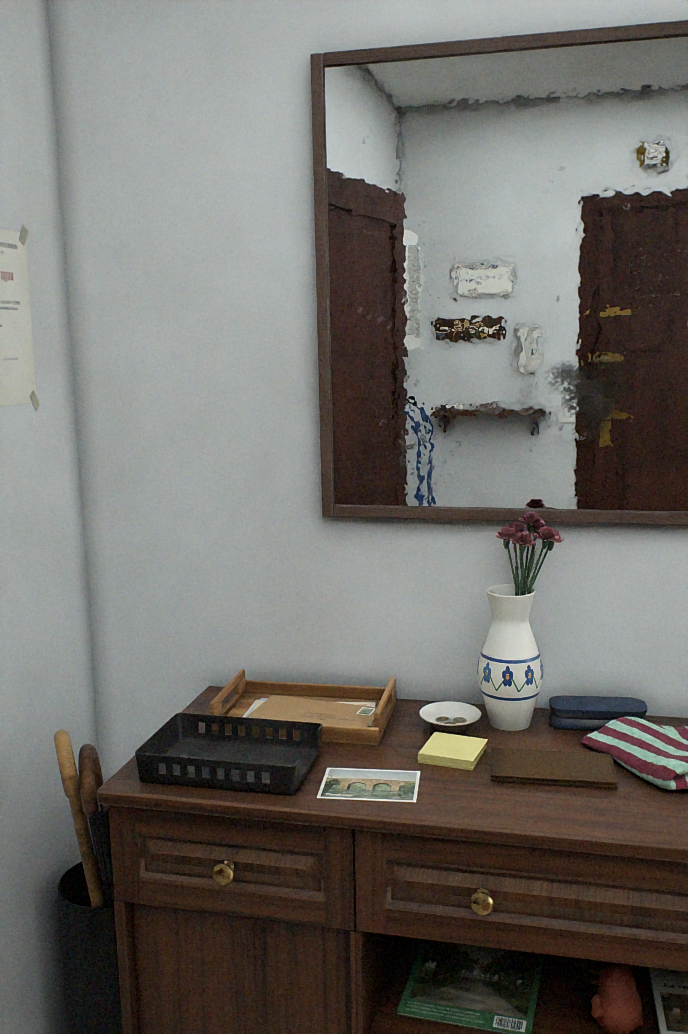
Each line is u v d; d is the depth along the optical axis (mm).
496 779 1517
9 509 1718
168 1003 1597
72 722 1947
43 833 1851
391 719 1771
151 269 1842
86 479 1952
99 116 1813
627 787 1490
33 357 1780
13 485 1728
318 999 1530
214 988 1571
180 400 1875
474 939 1427
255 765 1485
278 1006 1549
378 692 1847
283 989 1542
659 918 1356
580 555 1750
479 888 1411
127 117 1801
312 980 1526
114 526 1956
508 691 1679
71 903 1785
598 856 1360
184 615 1955
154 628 1975
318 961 1518
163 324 1856
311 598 1885
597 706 1709
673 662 1746
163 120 1786
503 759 1564
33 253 1774
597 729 1701
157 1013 1606
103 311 1880
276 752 1632
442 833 1395
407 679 1868
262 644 1926
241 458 1867
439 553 1810
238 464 1871
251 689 1898
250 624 1924
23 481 1759
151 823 1520
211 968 1566
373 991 1566
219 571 1920
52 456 1852
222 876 1469
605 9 1585
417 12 1652
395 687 1834
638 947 1370
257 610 1916
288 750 1639
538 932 1401
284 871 1481
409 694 1873
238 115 1753
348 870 1454
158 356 1870
